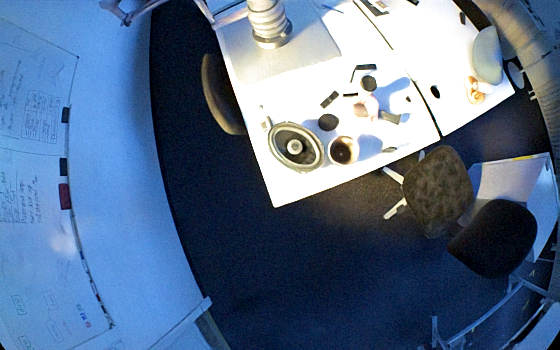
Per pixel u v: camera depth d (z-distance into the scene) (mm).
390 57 744
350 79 742
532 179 415
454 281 1087
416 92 707
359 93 678
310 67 819
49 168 622
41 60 543
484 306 893
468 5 579
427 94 687
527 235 298
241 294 1498
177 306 1179
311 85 810
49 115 654
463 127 1223
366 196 1380
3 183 288
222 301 1527
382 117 697
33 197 473
